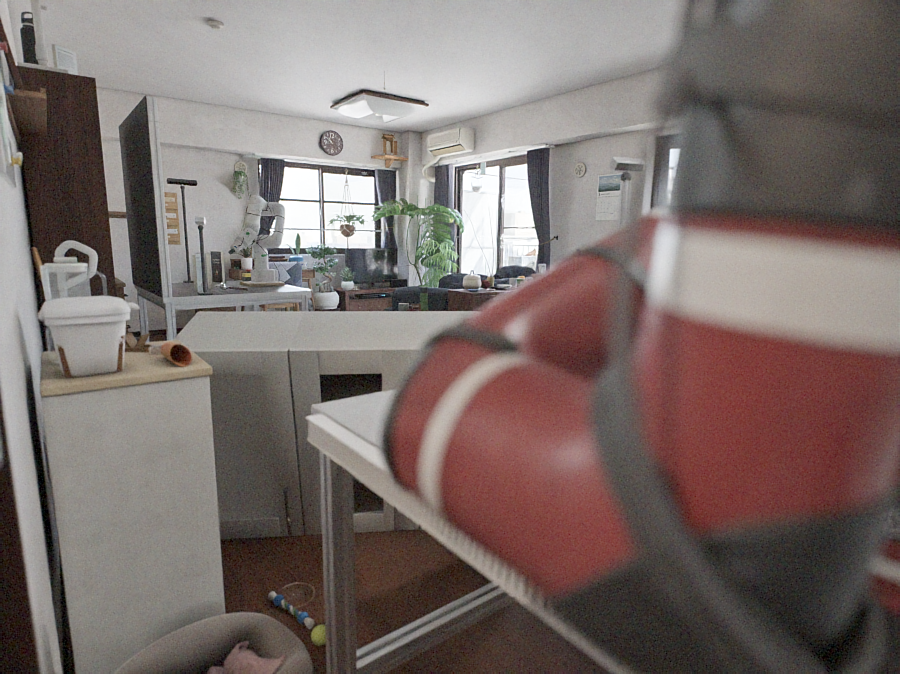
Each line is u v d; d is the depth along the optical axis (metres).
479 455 0.246
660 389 0.186
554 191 5.664
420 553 1.889
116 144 5.473
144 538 1.281
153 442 1.262
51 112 2.355
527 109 5.553
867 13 0.136
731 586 0.164
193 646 1.292
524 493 0.225
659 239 0.420
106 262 2.560
